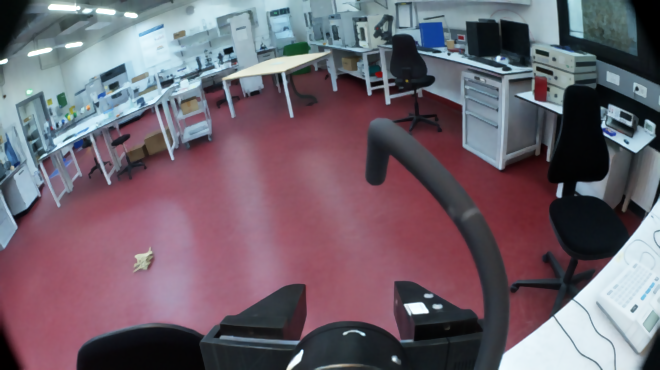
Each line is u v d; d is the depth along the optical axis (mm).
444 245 2073
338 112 4740
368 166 90
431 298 194
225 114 5916
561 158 1237
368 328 132
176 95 4153
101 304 2001
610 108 1456
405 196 2635
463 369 137
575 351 437
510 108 2472
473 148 3046
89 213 3449
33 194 4388
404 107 4515
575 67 1640
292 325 177
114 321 1846
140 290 2118
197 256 2395
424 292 205
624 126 1512
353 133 3947
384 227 2350
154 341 521
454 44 3385
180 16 7723
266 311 187
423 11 4020
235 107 6229
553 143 2559
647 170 1507
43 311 1914
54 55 6332
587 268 1550
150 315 1892
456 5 3314
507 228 2070
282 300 204
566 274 1363
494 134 2674
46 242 3003
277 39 8991
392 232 2287
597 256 1007
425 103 4557
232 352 143
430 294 197
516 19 2520
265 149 3988
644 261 523
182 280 2174
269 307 193
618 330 420
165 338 533
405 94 4675
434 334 147
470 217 63
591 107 1119
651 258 517
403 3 4272
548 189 2334
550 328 507
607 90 1796
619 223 1065
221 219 2796
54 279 2318
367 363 104
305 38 9259
